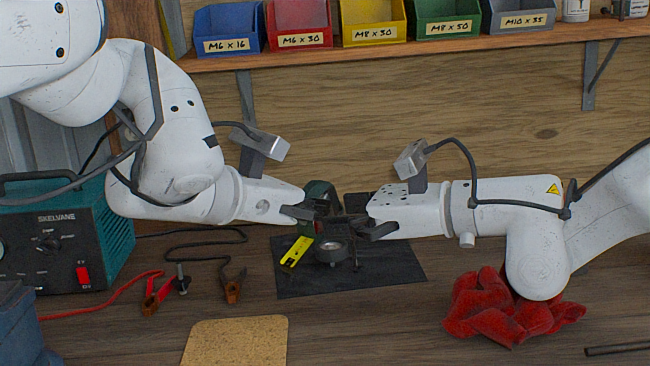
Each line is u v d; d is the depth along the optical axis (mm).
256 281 1135
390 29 1053
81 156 1371
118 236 1203
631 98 1294
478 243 1209
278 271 1163
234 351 931
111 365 930
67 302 1118
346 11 1219
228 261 1203
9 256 1107
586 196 830
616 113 1303
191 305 1074
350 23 1227
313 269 1159
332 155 1323
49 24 400
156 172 647
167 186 655
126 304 1099
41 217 1084
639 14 1112
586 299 998
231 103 1283
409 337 937
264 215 795
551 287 754
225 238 1321
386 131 1307
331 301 1050
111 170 690
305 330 976
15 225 1088
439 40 1063
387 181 1344
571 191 772
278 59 1056
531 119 1304
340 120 1298
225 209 765
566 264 759
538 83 1280
